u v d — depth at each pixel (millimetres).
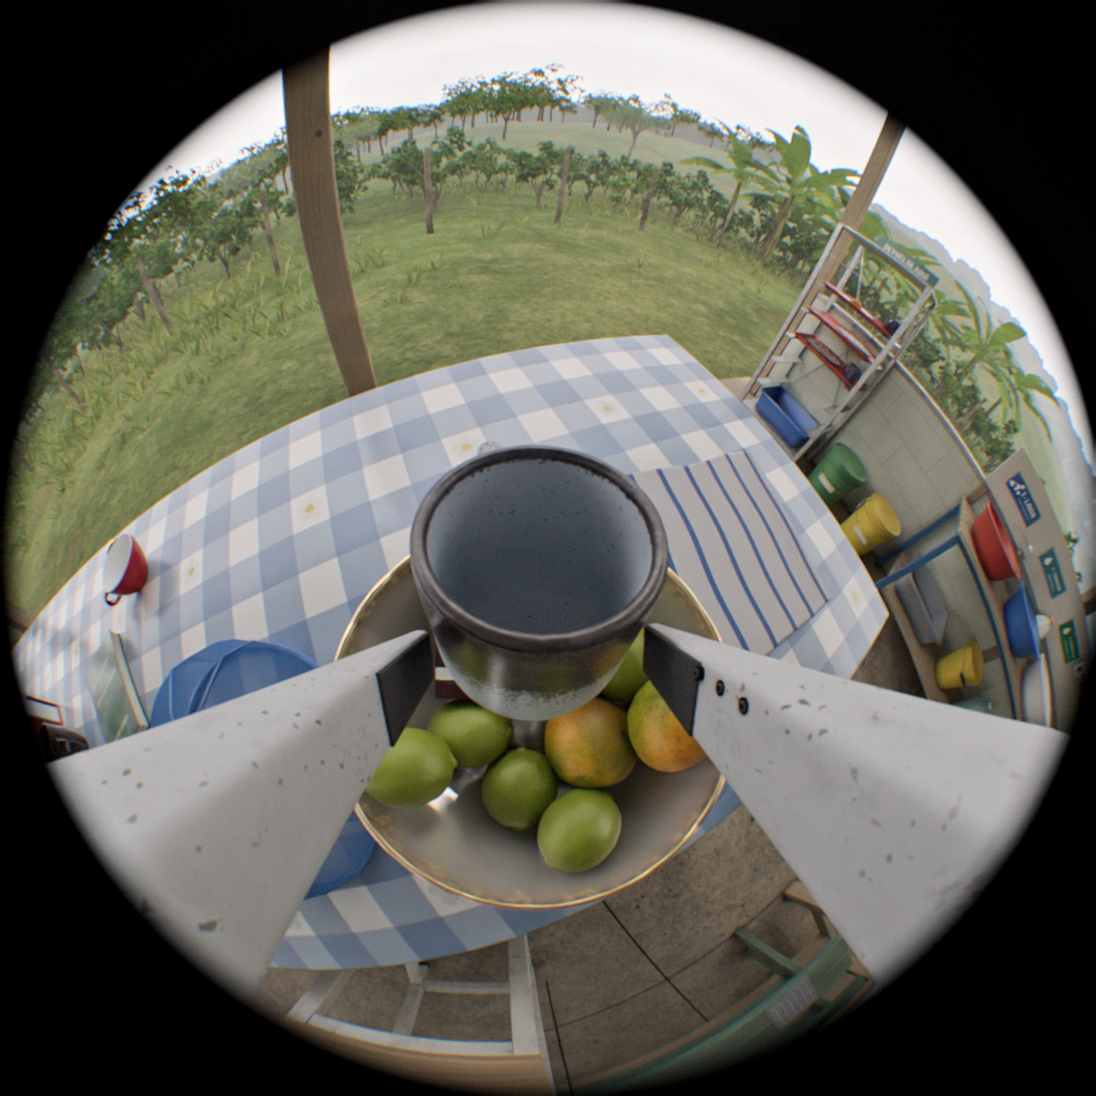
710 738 62
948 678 854
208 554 334
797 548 460
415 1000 301
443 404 497
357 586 356
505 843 208
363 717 57
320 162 246
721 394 615
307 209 325
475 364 553
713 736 61
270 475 404
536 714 119
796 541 466
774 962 367
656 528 99
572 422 508
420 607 276
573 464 119
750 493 495
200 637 284
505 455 115
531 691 96
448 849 184
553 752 222
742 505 480
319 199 321
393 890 209
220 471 396
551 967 549
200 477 385
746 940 529
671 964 549
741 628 390
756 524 468
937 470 969
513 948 374
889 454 1230
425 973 440
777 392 1694
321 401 1516
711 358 2162
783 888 693
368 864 219
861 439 1369
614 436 506
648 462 491
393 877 217
